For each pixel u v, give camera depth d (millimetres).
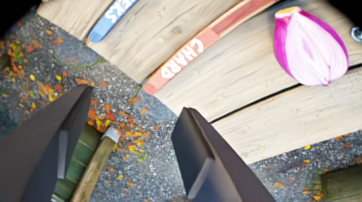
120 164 1918
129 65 229
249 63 199
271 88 220
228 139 311
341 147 1166
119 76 1112
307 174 1490
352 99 187
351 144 1113
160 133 1487
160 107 1277
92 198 2686
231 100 251
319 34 108
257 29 160
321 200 1716
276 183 1670
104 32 177
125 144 1655
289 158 1407
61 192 1263
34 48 895
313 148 1258
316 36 113
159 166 1824
